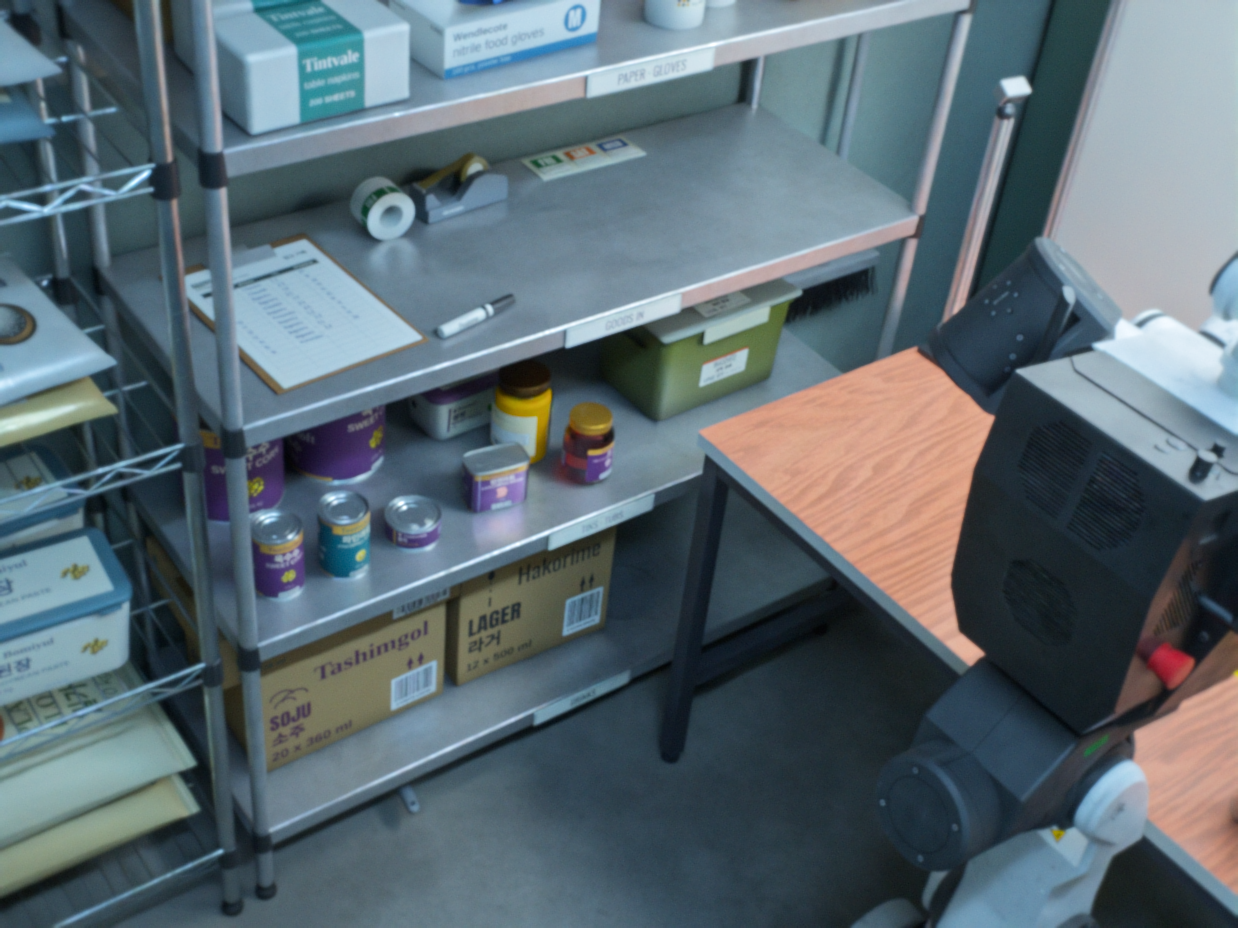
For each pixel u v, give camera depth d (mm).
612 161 2593
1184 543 1255
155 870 2564
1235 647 1421
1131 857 2763
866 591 2188
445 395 2533
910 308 3511
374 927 2516
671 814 2743
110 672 2429
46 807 2244
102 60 1918
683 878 2641
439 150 2498
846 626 3149
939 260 3474
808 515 2268
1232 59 2313
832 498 2303
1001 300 1523
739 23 2132
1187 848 1857
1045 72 3249
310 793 2510
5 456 2261
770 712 2950
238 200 2333
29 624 2012
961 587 1480
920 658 3098
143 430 2464
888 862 2706
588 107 2631
